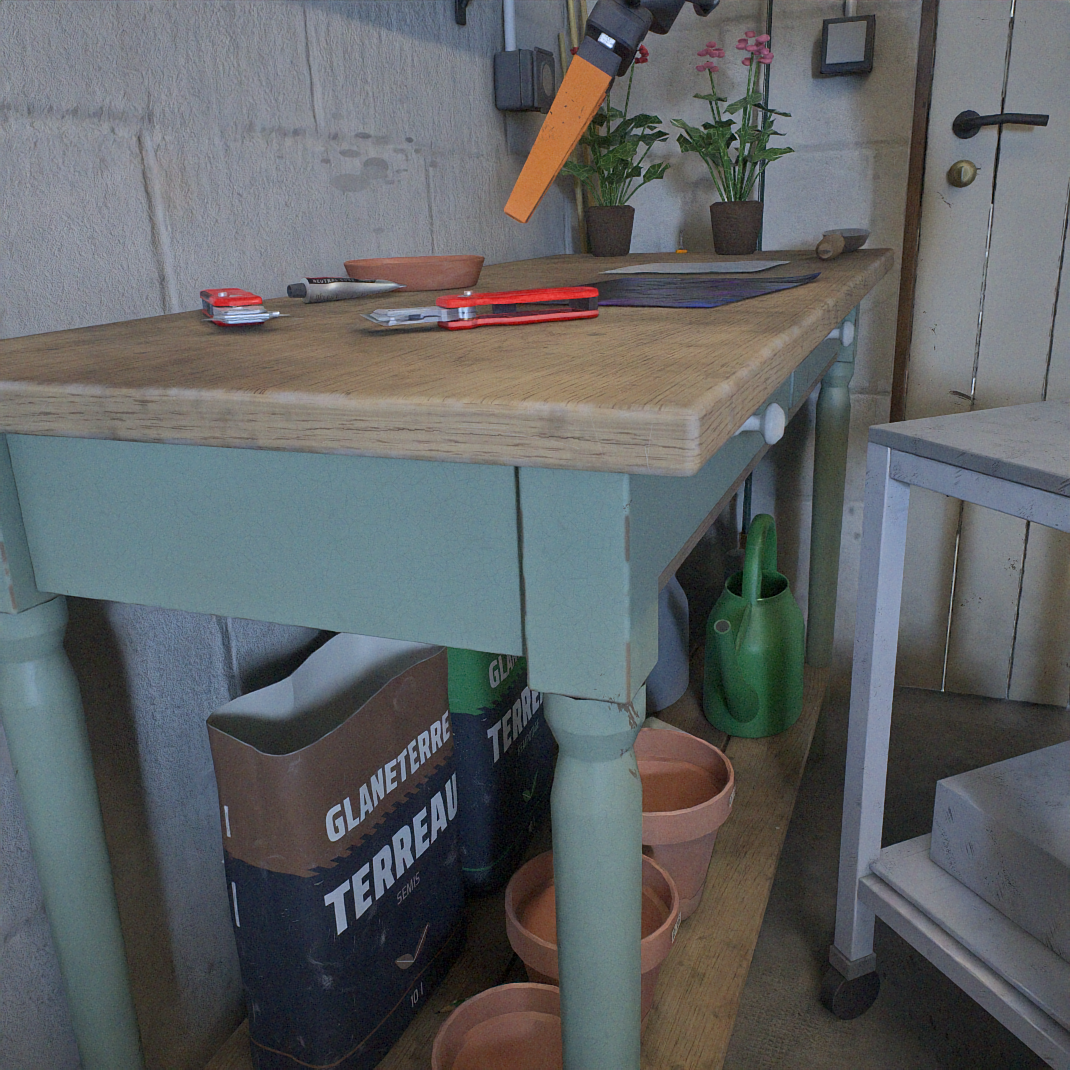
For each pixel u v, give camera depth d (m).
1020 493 0.850
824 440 1.582
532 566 0.501
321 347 0.629
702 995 1.009
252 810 0.821
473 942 1.093
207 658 0.987
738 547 1.829
